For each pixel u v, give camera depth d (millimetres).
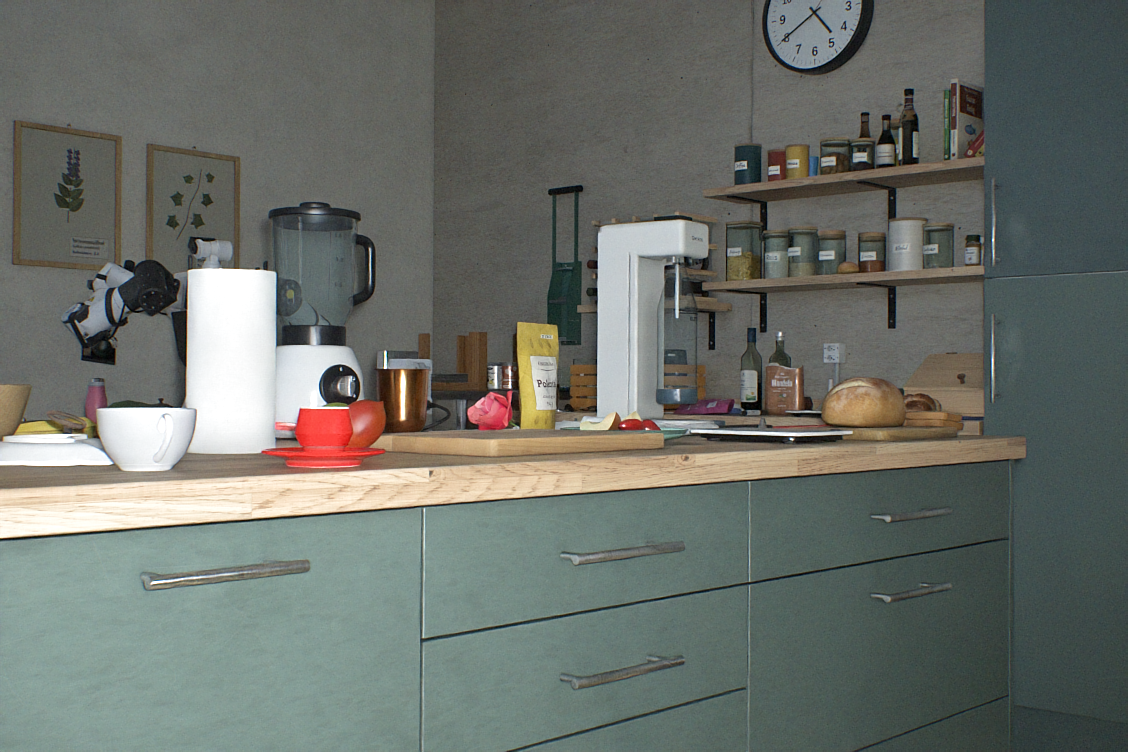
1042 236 3620
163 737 1226
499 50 5888
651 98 5311
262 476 1282
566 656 1618
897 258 4395
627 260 2719
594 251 5163
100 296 4431
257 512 1276
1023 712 3707
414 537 1444
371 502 1376
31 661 1136
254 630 1297
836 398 2366
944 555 2314
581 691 1638
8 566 1122
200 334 1698
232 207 5372
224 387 1690
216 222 5318
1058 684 3576
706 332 5117
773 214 4919
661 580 1751
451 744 1482
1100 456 3509
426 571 1457
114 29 5017
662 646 1752
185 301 4290
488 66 5934
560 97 5640
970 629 2383
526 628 1569
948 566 2324
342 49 5789
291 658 1328
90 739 1174
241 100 5419
